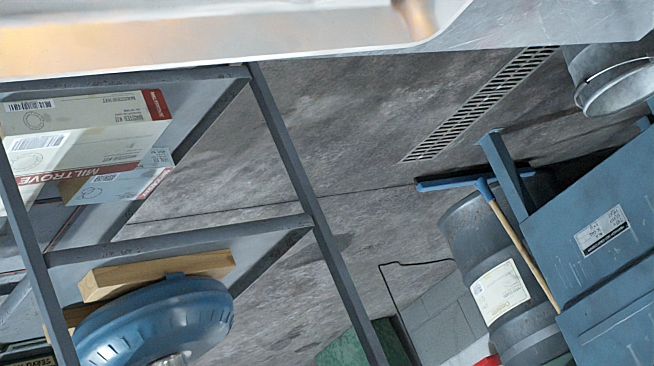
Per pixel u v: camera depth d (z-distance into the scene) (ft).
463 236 15.066
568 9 3.399
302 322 17.355
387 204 14.074
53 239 9.612
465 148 13.390
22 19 2.372
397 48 3.188
